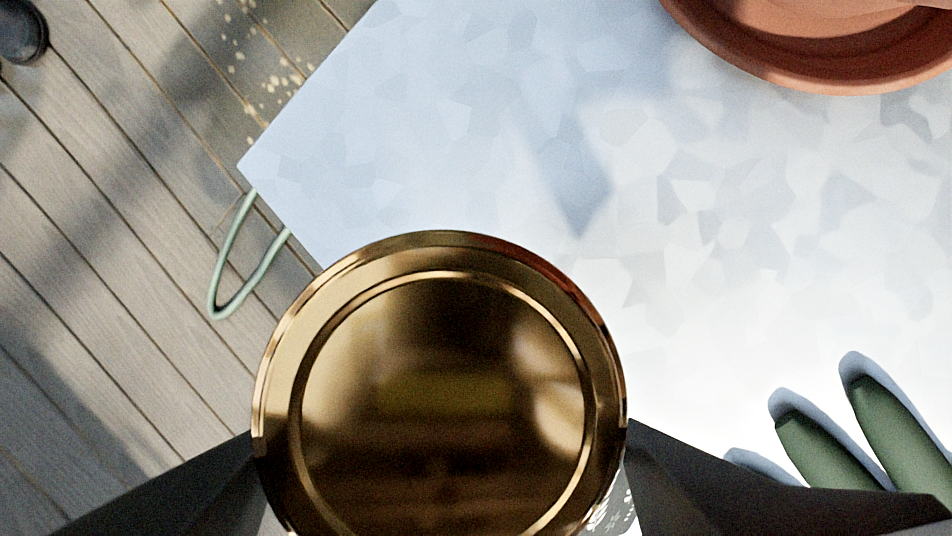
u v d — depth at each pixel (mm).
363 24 231
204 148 1112
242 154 1107
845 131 223
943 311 218
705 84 226
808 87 196
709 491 92
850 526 80
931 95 223
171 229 1103
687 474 99
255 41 1120
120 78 1126
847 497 89
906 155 222
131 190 1110
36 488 1080
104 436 1081
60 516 1075
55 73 1131
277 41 1119
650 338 221
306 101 230
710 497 90
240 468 87
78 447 1081
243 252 1095
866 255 220
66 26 1137
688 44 227
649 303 222
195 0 1131
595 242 224
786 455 217
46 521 1074
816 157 223
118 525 69
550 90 227
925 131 223
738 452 217
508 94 228
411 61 230
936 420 216
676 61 227
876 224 221
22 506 1077
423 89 229
